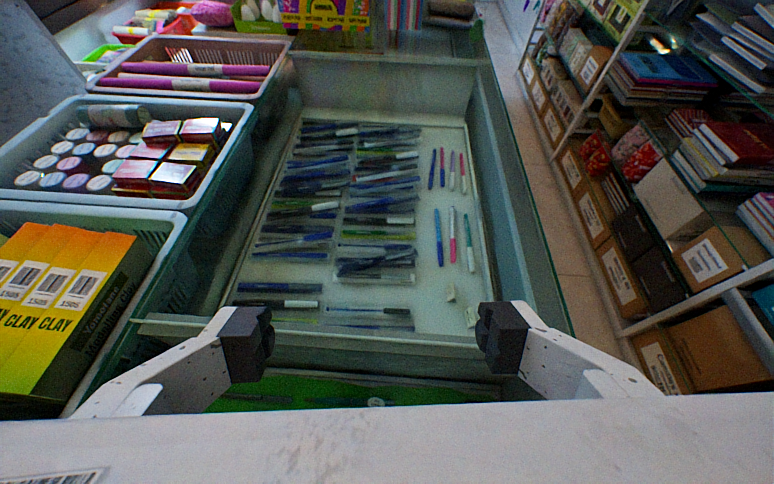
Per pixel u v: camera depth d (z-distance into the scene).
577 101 1.693
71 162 0.570
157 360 0.072
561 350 0.078
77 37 2.214
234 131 0.597
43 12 1.982
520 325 0.087
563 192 1.692
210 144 0.597
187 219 0.467
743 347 0.808
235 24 0.886
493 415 0.050
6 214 0.477
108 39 2.445
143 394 0.062
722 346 0.858
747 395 0.055
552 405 0.053
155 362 0.071
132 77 0.745
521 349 0.089
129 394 0.062
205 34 0.907
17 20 1.079
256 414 0.051
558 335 0.082
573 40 1.705
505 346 0.088
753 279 0.783
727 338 0.847
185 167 0.539
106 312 0.350
